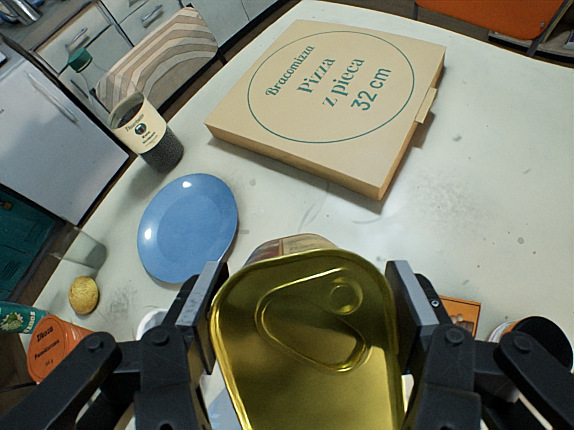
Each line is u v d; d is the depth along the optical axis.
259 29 1.997
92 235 0.544
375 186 0.387
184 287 0.101
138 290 0.462
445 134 0.440
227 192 0.478
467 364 0.058
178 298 0.095
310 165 0.443
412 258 0.378
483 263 0.348
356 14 0.632
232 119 0.505
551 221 0.339
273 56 0.556
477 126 0.431
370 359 0.091
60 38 1.072
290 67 0.528
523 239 0.343
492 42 1.438
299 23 0.591
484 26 0.688
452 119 0.448
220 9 1.668
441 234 0.380
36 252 1.539
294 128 0.461
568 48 1.208
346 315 0.089
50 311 0.496
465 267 0.353
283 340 0.091
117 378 0.065
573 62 1.236
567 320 0.285
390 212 0.412
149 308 0.443
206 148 0.553
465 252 0.361
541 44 1.266
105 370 0.062
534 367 0.054
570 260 0.311
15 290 1.521
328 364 0.091
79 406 0.052
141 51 0.740
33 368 0.330
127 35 1.323
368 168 0.400
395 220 0.406
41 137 1.182
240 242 0.452
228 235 0.446
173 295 0.442
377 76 0.467
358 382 0.092
